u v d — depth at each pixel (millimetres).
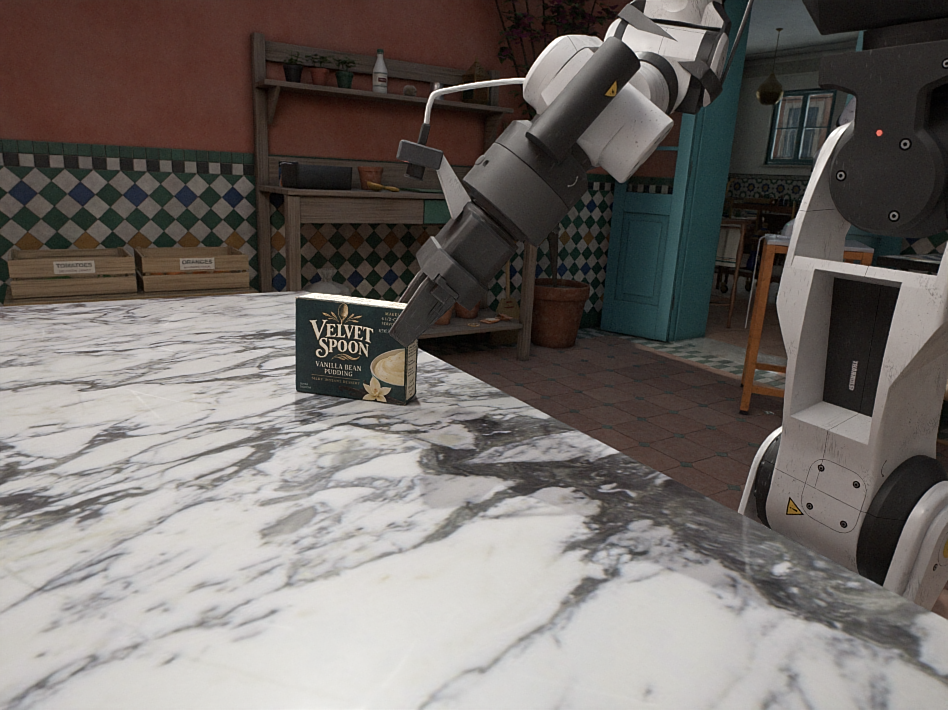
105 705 249
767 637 307
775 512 714
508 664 282
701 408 2908
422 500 420
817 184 653
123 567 334
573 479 460
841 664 291
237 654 279
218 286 2672
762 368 3181
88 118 2605
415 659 282
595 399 2957
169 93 2737
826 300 666
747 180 10592
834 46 9063
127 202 2747
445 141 3486
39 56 2472
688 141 3771
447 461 478
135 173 2736
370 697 260
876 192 594
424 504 415
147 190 2776
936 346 590
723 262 4662
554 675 277
